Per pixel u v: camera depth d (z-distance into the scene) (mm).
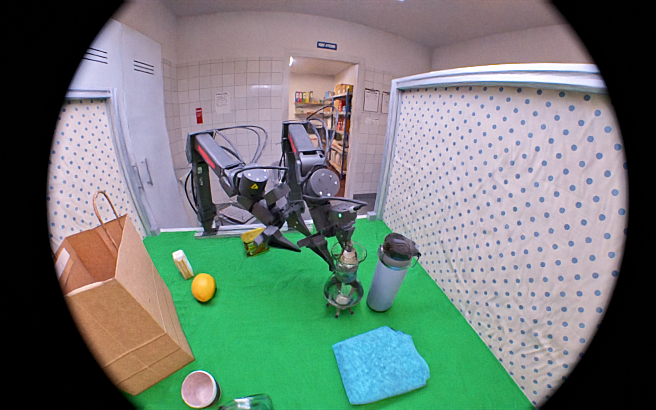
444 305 485
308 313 463
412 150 681
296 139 500
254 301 473
